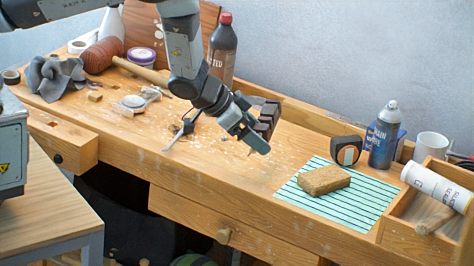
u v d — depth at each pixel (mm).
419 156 2116
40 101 2181
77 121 2127
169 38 1663
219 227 2035
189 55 1690
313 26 2288
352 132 2241
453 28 2103
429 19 2122
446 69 2151
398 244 1811
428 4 2108
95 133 2082
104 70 2366
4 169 1652
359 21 2214
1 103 1633
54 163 2090
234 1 2376
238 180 1981
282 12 2317
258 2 2339
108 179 2531
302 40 2320
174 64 1727
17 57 2867
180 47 1677
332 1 2231
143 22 2503
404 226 1787
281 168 2047
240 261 2475
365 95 2286
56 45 2760
